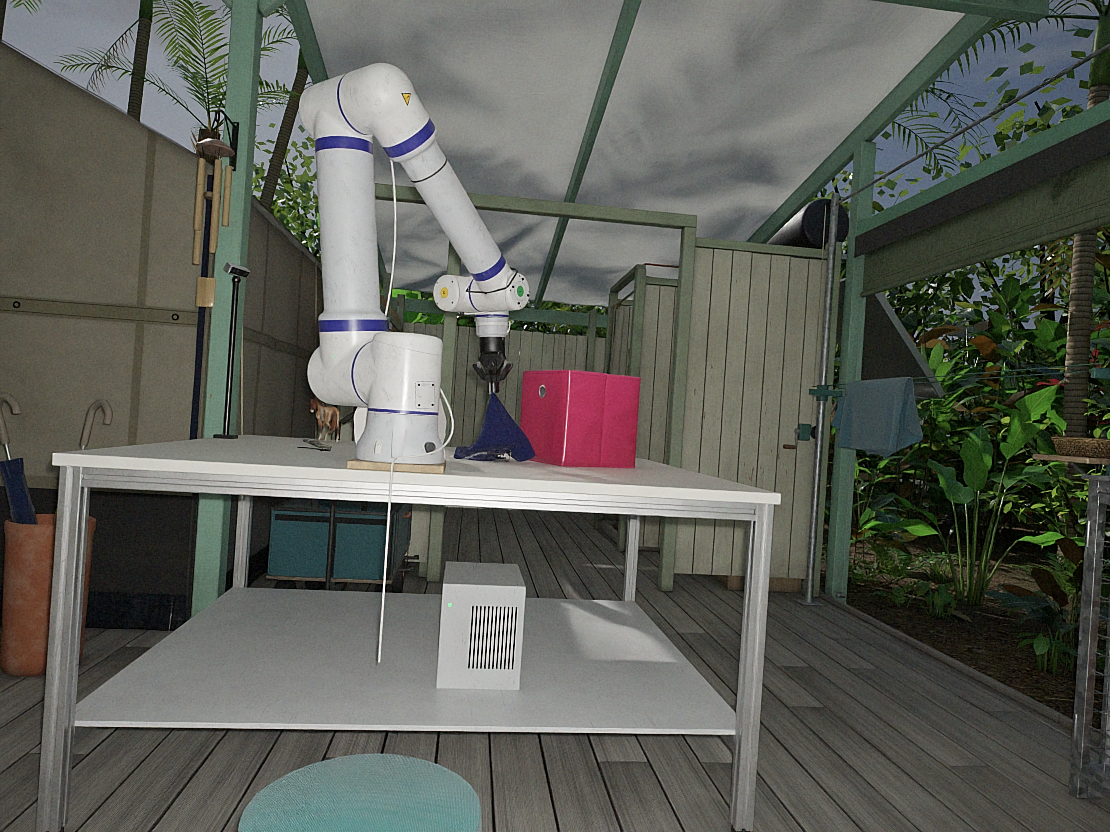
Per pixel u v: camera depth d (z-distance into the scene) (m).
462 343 7.076
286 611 2.341
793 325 4.080
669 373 5.200
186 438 2.789
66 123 2.732
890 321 5.452
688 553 4.022
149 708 1.555
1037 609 3.675
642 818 1.669
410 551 3.854
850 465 3.983
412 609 2.463
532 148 4.464
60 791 1.435
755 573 1.606
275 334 3.802
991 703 2.573
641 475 1.885
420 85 3.868
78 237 2.747
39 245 2.729
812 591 3.911
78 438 2.746
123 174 2.758
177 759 1.799
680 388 3.986
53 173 2.726
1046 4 2.960
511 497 1.547
